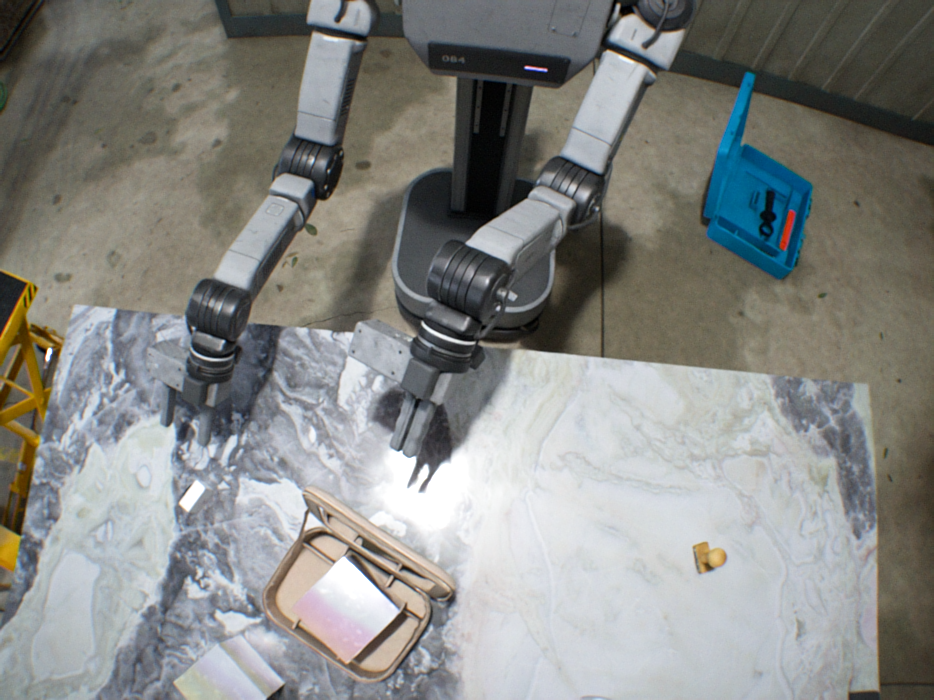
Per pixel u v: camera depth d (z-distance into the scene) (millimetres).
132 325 937
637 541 858
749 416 938
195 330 713
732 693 770
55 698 704
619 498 881
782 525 872
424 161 1958
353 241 1836
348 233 1845
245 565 814
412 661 780
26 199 1854
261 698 656
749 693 769
